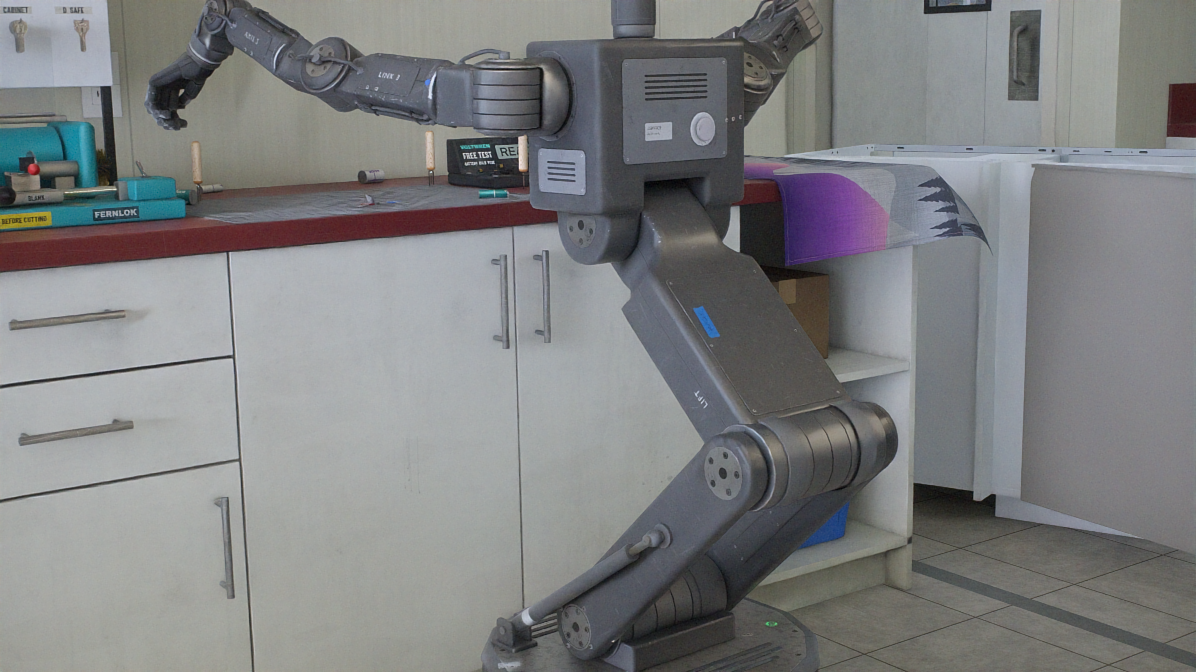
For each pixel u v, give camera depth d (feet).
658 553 6.839
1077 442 11.391
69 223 7.386
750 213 11.634
